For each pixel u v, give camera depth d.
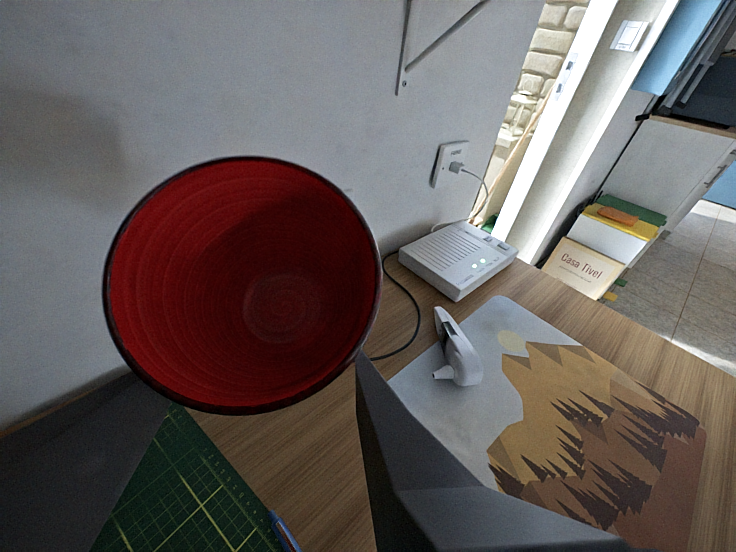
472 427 0.349
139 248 0.083
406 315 0.475
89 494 0.072
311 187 0.094
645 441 0.359
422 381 0.387
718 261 2.272
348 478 0.299
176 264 0.104
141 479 0.278
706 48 1.094
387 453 0.061
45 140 0.223
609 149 1.484
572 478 0.319
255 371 0.120
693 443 0.363
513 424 0.357
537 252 1.676
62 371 0.320
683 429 0.376
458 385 0.388
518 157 2.074
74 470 0.069
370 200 0.502
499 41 0.502
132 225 0.078
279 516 0.271
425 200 0.615
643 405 0.396
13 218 0.234
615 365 0.444
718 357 1.517
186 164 0.293
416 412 0.355
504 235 1.683
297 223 0.126
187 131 0.279
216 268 0.130
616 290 1.854
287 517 0.271
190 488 0.277
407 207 0.586
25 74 0.201
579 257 1.616
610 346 0.472
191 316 0.114
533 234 1.606
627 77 1.128
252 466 0.298
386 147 0.460
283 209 0.116
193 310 0.117
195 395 0.074
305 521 0.271
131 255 0.081
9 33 0.188
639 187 1.713
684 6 0.989
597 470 0.328
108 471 0.077
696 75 1.433
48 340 0.296
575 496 0.307
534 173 1.449
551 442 0.346
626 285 1.906
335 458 0.312
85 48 0.212
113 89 0.232
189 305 0.115
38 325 0.283
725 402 0.416
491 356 0.429
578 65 1.193
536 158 1.428
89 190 0.255
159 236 0.090
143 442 0.088
